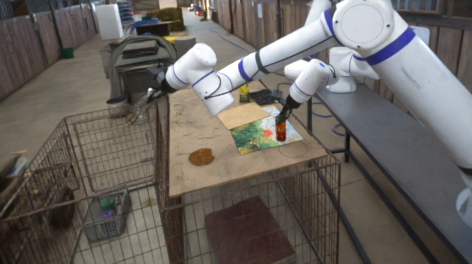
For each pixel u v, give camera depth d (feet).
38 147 9.438
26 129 10.802
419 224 5.549
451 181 3.247
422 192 3.118
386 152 3.850
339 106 5.297
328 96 5.772
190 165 3.909
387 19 1.917
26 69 17.015
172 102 6.096
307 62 4.355
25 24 17.735
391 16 1.911
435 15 6.201
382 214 5.838
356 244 4.781
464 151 1.979
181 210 6.142
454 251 2.548
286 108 4.087
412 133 4.252
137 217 6.162
